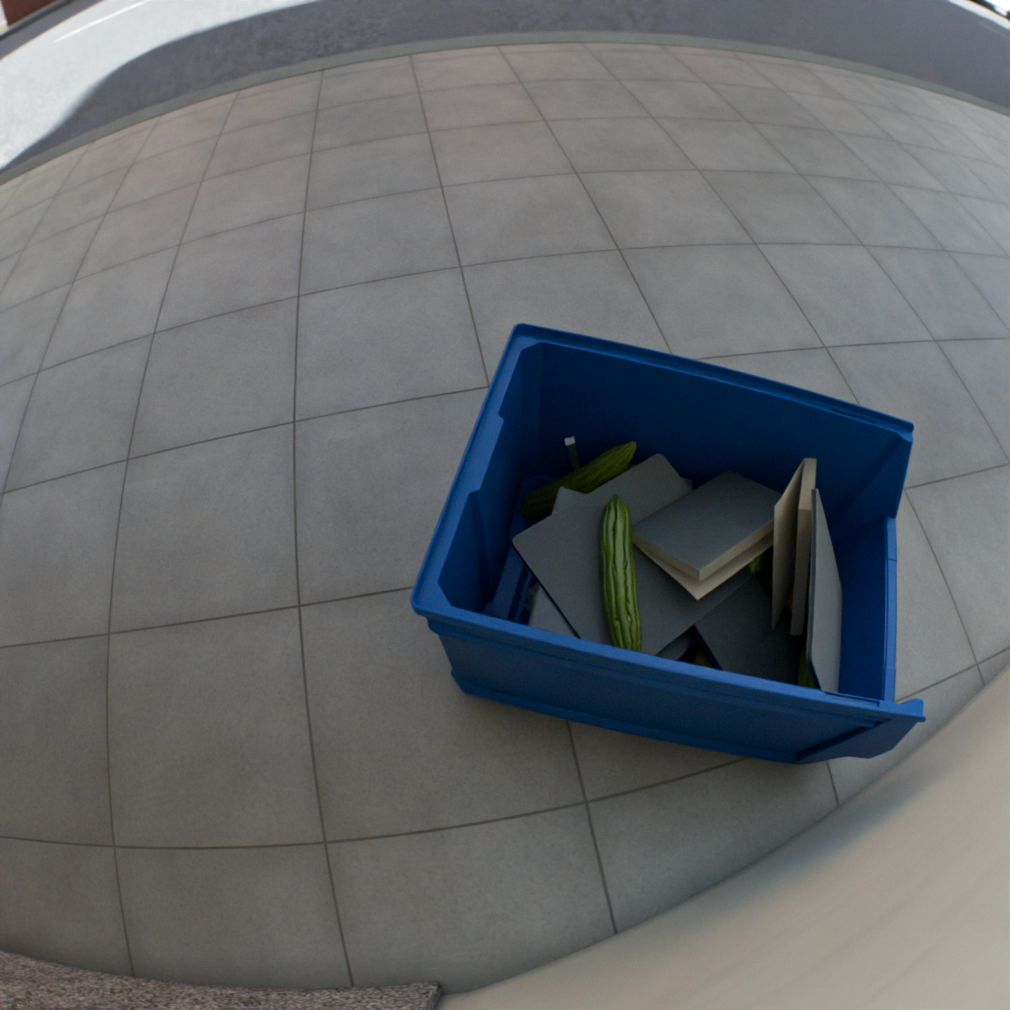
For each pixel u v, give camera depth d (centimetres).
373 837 64.7
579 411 74.6
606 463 73.4
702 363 64.1
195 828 63.9
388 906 60.6
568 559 67.4
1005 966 12.2
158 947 55.2
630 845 64.2
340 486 88.1
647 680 53.9
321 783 67.8
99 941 54.2
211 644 76.2
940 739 60.6
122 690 72.4
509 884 62.2
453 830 65.4
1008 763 33.7
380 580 81.0
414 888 61.8
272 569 81.7
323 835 64.6
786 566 68.3
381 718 72.0
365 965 56.7
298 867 62.4
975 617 76.1
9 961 43.8
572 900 61.1
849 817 54.9
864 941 23.3
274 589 80.2
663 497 73.3
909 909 23.5
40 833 60.7
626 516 67.7
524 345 66.5
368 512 86.0
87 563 81.8
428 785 68.0
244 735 70.3
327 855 63.4
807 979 22.9
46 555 82.4
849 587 72.0
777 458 71.2
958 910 19.3
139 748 68.5
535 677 62.7
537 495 81.4
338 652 76.1
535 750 70.1
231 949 56.4
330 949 57.5
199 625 77.5
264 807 65.9
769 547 73.1
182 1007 40.4
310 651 76.1
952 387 98.8
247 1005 44.2
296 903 60.2
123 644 75.7
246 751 69.3
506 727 71.5
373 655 75.9
